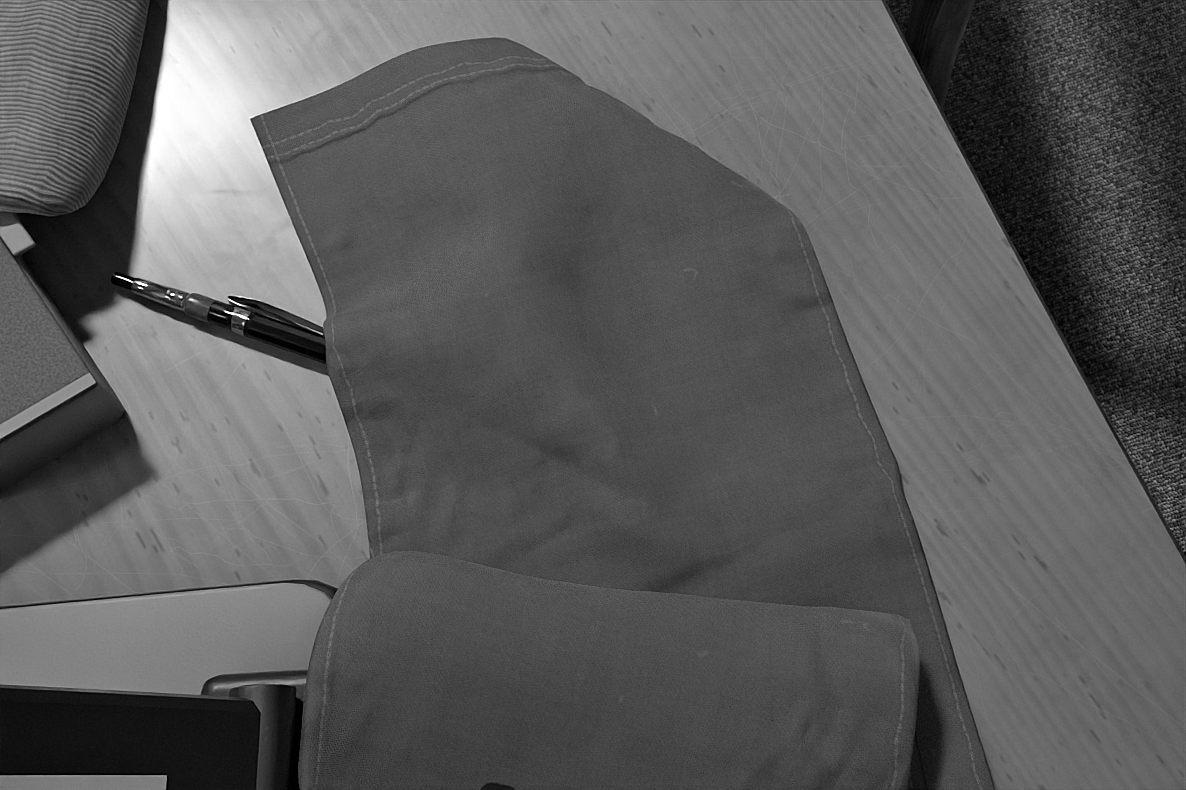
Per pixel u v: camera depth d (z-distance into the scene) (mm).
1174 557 421
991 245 455
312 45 479
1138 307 1251
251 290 449
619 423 420
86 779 313
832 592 413
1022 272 452
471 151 446
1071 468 430
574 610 384
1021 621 415
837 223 458
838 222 458
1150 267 1264
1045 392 439
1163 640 413
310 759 356
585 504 418
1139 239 1273
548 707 377
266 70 476
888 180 463
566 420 418
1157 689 409
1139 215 1281
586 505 418
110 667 388
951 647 411
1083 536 423
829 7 485
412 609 379
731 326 438
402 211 452
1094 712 406
